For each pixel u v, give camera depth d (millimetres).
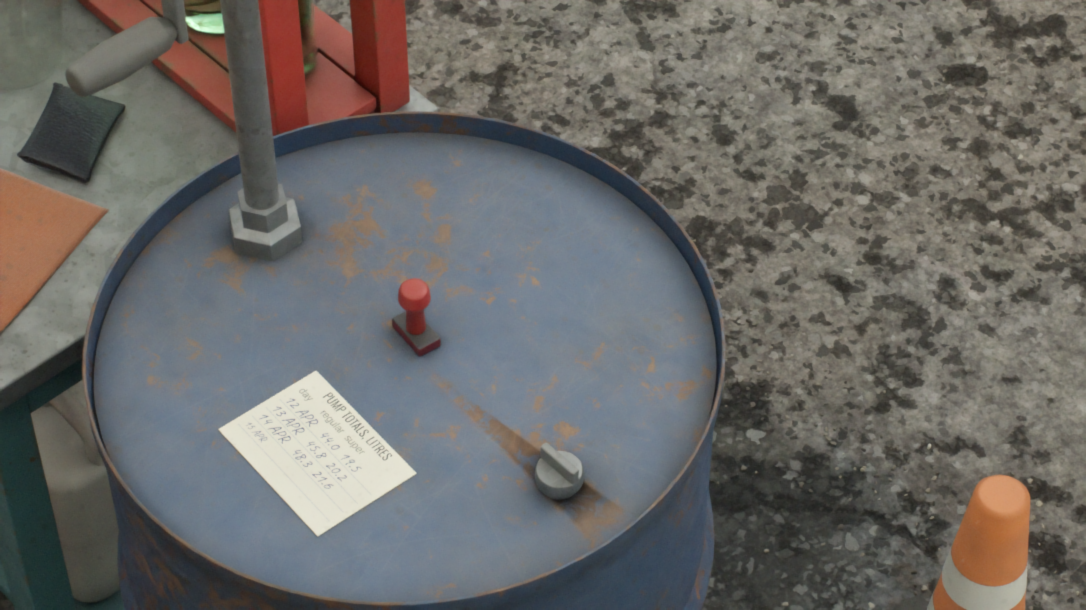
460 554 2247
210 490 2285
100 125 2689
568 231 2496
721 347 2390
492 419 2344
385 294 2438
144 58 2190
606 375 2381
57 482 2856
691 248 2462
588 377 2379
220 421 2335
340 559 2240
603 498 2290
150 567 2339
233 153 2688
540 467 2283
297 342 2398
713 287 2424
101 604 3023
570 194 2528
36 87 2744
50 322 2533
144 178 2662
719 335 2410
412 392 2362
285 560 2238
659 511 2275
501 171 2546
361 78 2707
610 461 2316
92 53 2173
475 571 2235
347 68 2724
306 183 2529
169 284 2440
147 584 2379
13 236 2602
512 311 2428
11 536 2698
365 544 2251
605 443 2329
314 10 2781
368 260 2466
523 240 2487
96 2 2781
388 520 2268
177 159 2681
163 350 2388
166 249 2469
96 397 2350
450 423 2340
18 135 2698
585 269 2465
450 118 2568
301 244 2477
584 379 2377
